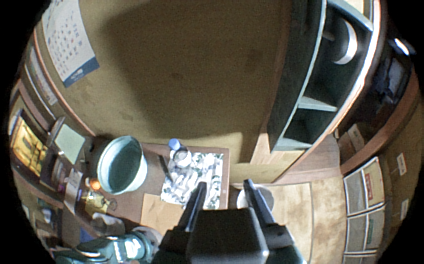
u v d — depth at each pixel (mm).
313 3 74
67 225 602
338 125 1318
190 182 478
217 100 371
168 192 456
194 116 437
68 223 637
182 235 63
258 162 648
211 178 482
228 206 1013
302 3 83
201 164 521
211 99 370
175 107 408
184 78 317
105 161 462
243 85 320
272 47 227
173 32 217
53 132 385
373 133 697
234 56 259
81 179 476
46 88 274
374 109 1473
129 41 223
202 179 482
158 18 187
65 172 493
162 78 319
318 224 743
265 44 224
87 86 328
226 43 236
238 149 594
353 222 519
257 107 376
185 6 170
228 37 224
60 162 547
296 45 161
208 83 326
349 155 952
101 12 131
